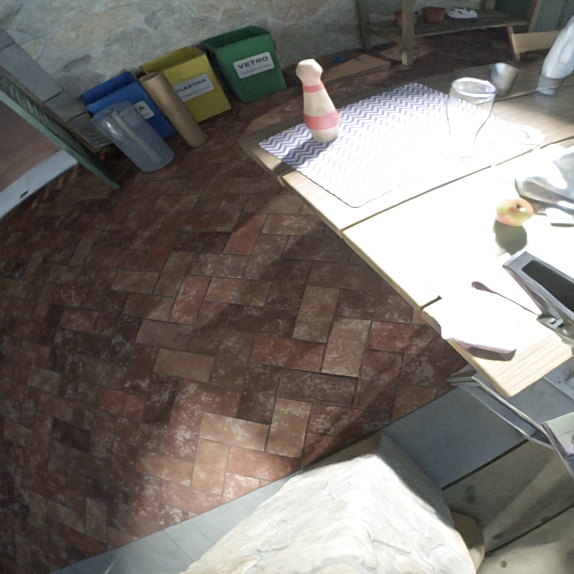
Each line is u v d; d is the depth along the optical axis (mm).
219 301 1339
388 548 342
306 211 1452
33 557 958
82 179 1633
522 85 695
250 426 1188
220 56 1314
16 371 1268
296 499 611
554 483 1092
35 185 1671
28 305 1376
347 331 1287
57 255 1459
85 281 1398
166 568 992
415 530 464
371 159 605
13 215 1598
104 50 1069
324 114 534
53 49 894
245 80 1570
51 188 1640
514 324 502
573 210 547
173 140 1674
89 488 1099
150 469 1135
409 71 1814
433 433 1169
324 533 320
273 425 1189
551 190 536
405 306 1309
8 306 1384
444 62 1857
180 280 1373
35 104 1035
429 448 1153
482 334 486
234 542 450
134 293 1365
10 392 1234
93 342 1302
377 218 565
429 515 651
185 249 1420
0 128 2088
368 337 1280
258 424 1190
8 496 1062
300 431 1181
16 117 2119
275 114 1691
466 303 501
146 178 1583
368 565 264
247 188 1510
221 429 1186
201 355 1273
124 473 1127
